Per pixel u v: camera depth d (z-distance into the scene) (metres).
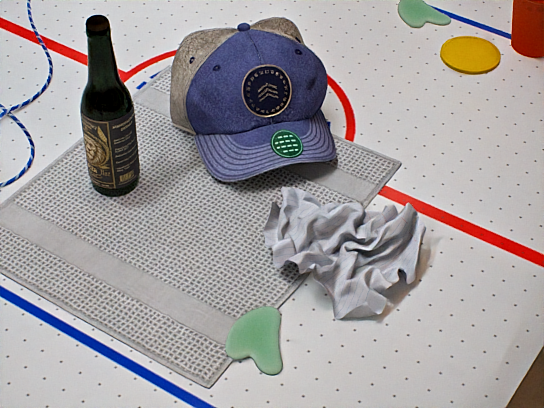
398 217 1.237
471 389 1.123
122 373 1.136
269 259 1.248
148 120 1.422
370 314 1.180
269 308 1.188
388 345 1.164
